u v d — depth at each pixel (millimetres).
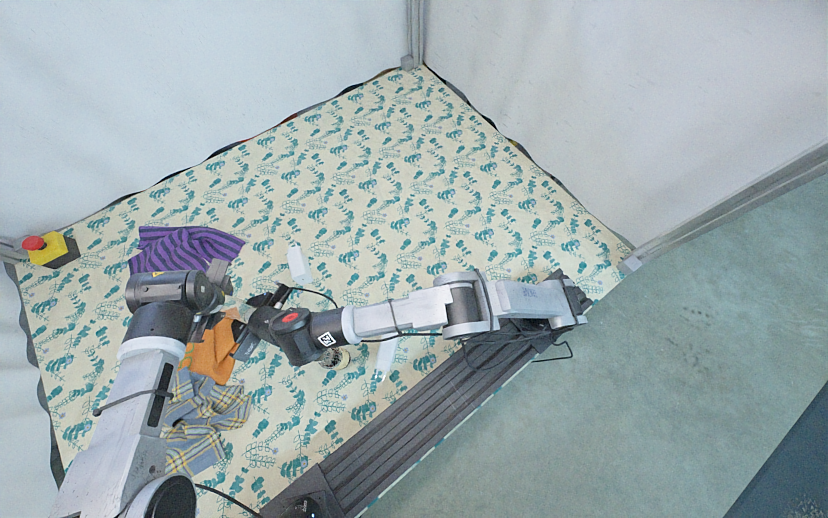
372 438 600
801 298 1604
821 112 427
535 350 671
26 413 615
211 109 835
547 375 1436
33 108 619
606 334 1517
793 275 1656
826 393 1410
